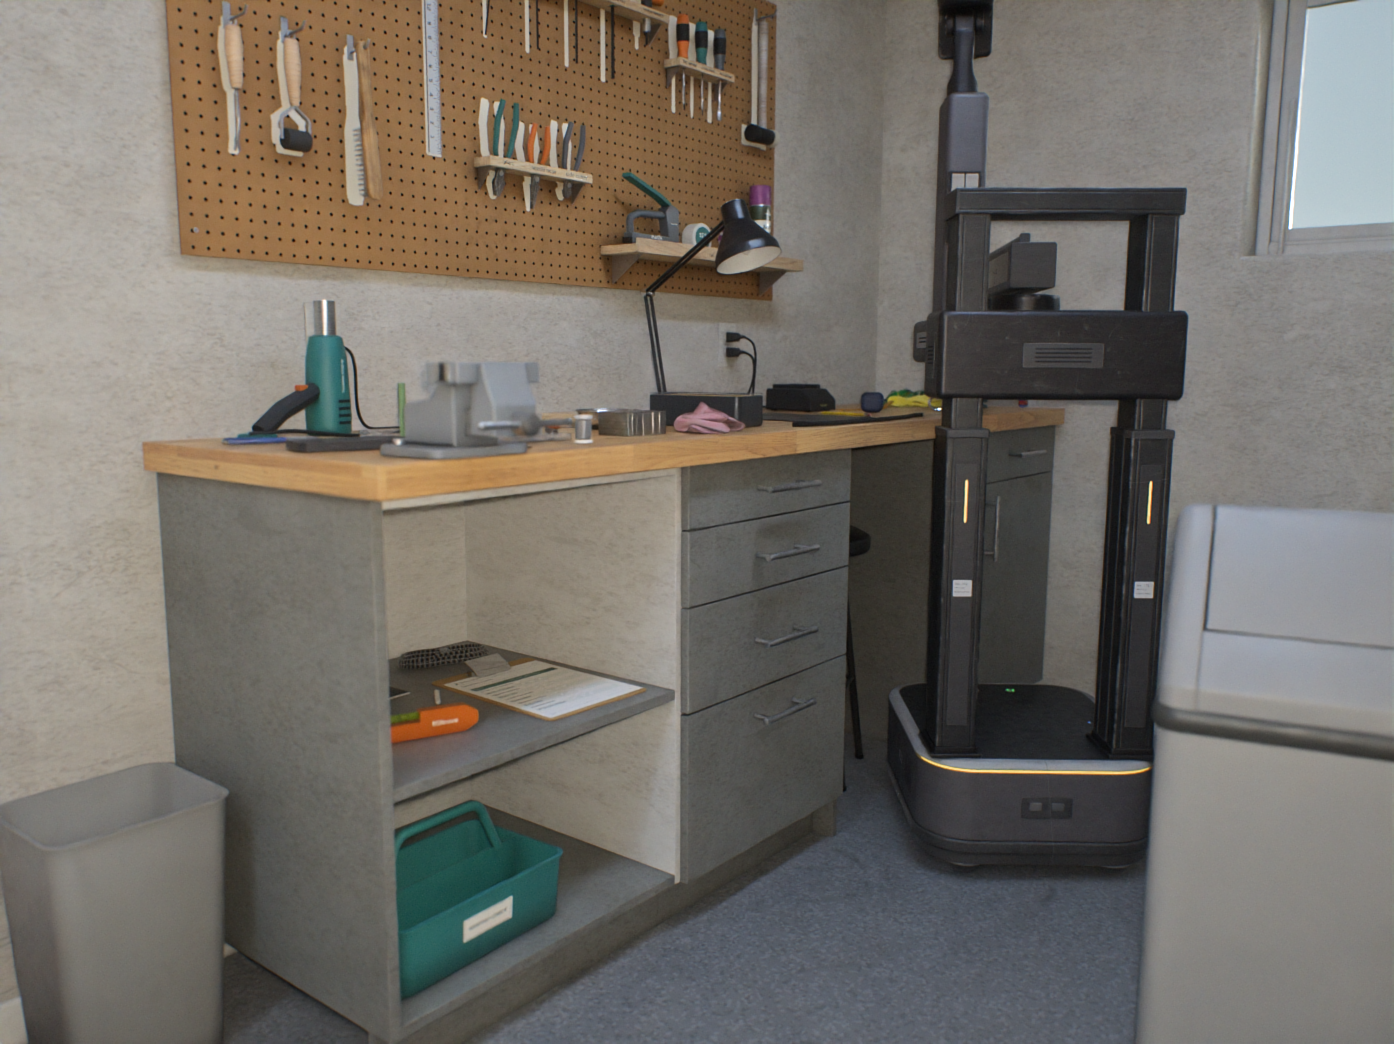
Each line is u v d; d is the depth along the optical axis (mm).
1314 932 1275
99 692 1736
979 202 2074
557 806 2167
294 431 1780
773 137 2876
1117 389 2116
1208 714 1293
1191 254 2927
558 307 2429
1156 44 2923
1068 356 2108
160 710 1816
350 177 1972
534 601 2143
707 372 2862
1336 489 2779
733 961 1927
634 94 2521
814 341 3244
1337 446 2767
